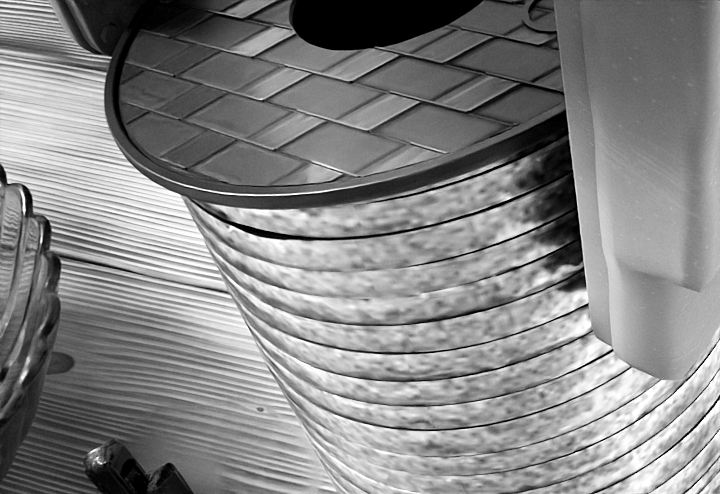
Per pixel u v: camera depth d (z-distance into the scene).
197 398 0.385
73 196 0.433
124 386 0.382
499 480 0.168
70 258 0.417
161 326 0.401
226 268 0.157
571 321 0.153
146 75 0.155
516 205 0.139
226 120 0.143
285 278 0.147
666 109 0.098
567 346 0.155
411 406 0.158
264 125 0.140
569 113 0.109
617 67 0.097
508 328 0.150
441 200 0.136
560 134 0.137
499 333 0.150
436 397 0.156
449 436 0.162
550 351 0.154
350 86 0.142
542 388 0.158
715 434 0.185
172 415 0.378
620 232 0.118
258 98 0.144
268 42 0.153
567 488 0.171
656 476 0.178
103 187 0.439
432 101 0.136
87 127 0.459
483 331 0.149
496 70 0.138
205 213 0.147
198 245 0.428
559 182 0.140
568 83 0.105
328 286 0.145
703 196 0.107
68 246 0.417
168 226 0.432
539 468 0.167
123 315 0.401
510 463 0.166
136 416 0.375
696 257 0.115
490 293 0.146
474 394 0.156
